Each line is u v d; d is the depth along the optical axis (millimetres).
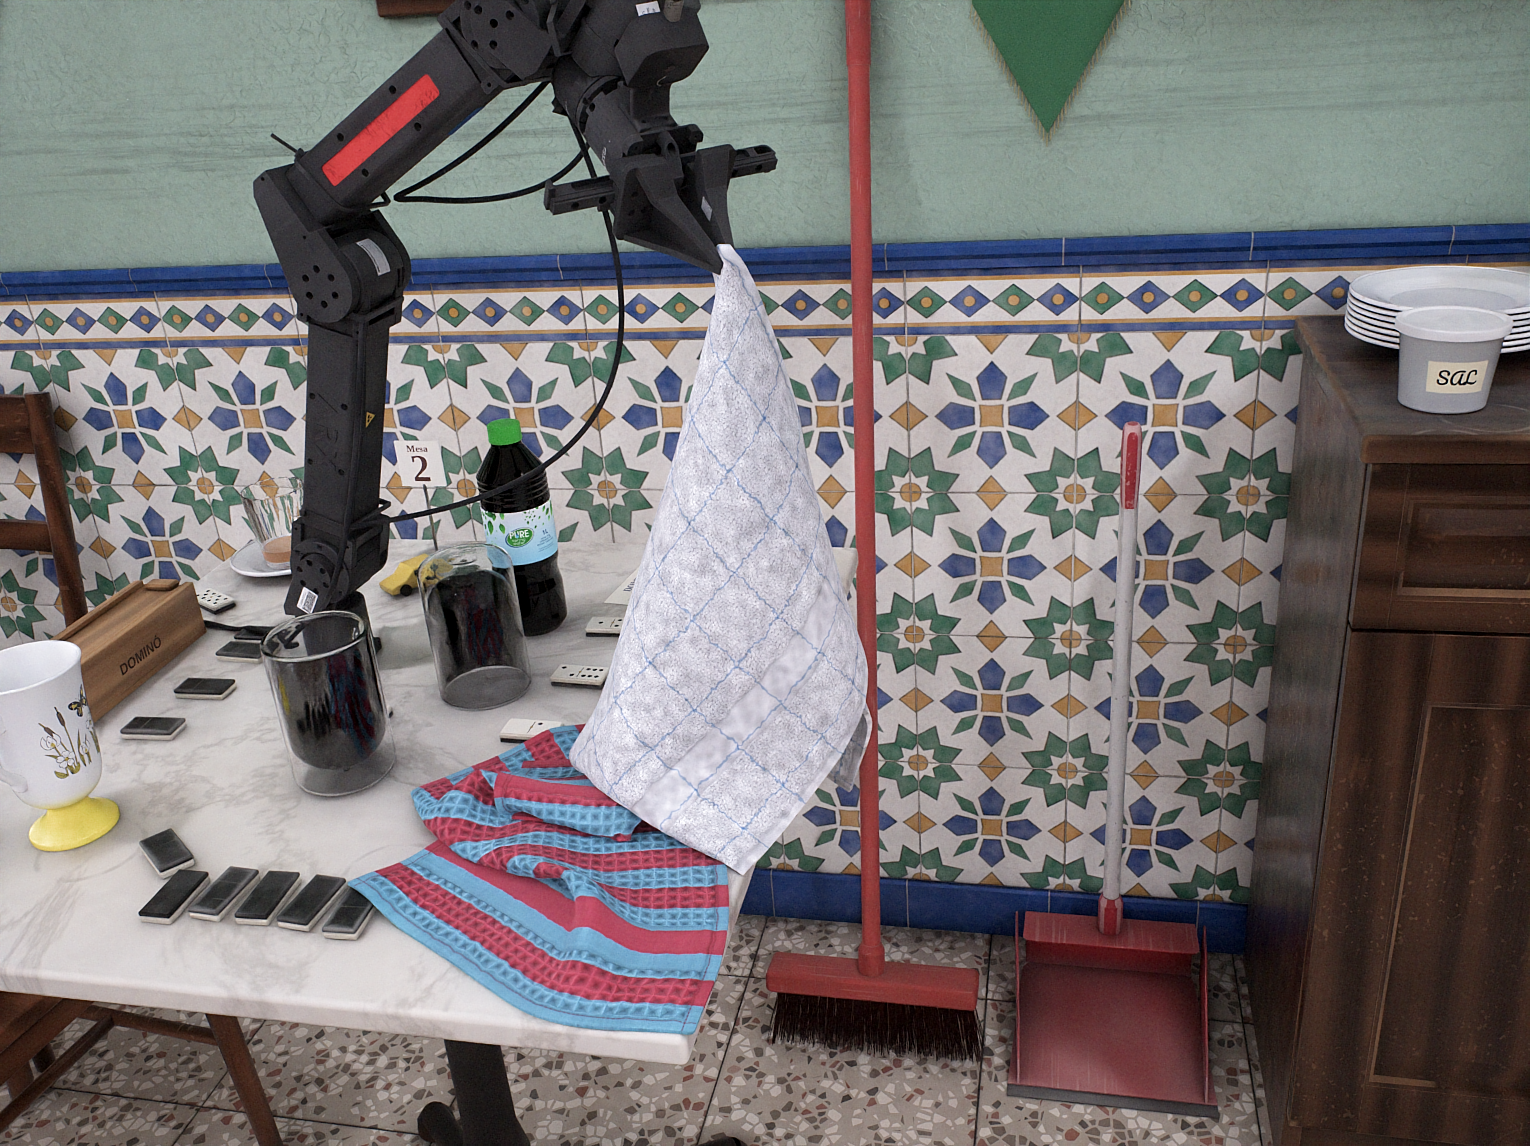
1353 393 1219
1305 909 1392
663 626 899
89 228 1757
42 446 1850
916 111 1477
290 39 1592
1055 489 1629
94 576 2006
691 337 1645
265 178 999
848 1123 1635
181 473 1893
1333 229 1435
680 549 886
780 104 1504
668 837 944
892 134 1492
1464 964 1334
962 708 1787
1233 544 1612
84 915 917
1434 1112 1418
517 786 959
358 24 1567
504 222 1632
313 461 1119
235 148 1665
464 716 1126
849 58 1434
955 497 1661
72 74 1669
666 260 1597
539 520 1205
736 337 859
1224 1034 1720
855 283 1493
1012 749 1798
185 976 852
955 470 1646
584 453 1744
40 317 1832
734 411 862
